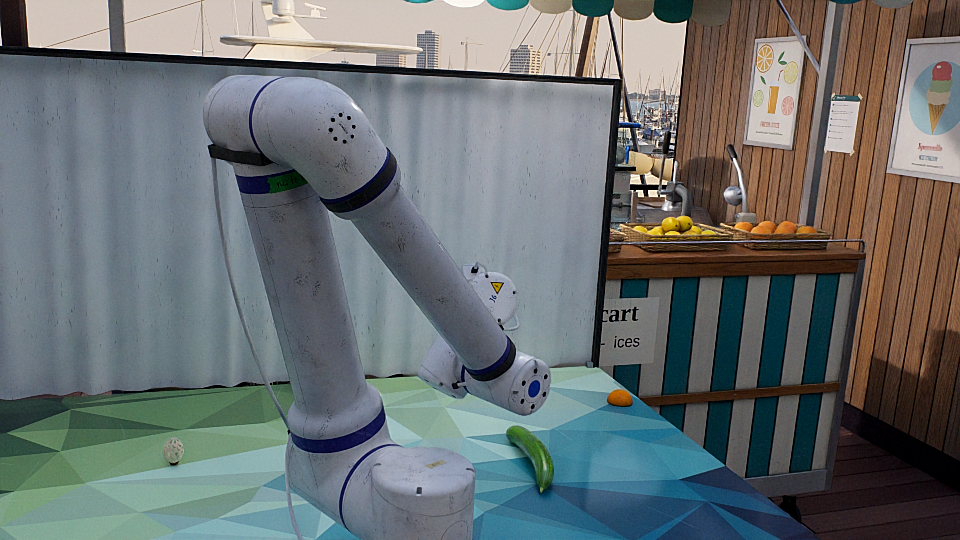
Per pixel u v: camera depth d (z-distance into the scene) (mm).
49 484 1739
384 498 1190
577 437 2103
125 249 2183
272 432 2047
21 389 2180
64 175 2108
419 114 2331
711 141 5535
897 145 4017
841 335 3107
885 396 4135
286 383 2485
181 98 2138
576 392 2419
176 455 1869
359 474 1271
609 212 2536
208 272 2260
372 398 1326
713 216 5533
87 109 2082
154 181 2169
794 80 4719
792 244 3018
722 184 5426
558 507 1744
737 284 2912
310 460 1303
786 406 3104
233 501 1705
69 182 2114
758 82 5032
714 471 1948
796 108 4699
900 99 3985
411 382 2437
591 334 2660
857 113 4269
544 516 1704
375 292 2421
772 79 4905
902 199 4003
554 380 2511
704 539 1645
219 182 2219
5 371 2155
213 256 2260
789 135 4771
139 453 1900
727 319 2933
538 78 2376
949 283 3757
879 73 4123
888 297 4101
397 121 2319
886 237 4105
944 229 3782
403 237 1144
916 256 3931
